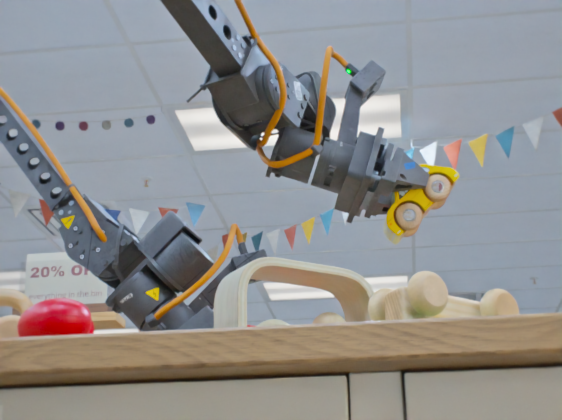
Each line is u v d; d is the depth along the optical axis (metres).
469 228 6.855
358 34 4.461
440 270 7.741
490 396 0.761
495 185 6.139
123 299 1.125
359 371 0.785
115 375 0.786
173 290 1.133
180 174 5.911
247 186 6.100
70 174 5.888
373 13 4.300
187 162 5.749
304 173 1.143
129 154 5.635
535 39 4.522
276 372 0.784
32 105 5.058
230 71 1.074
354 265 7.594
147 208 6.420
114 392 0.800
